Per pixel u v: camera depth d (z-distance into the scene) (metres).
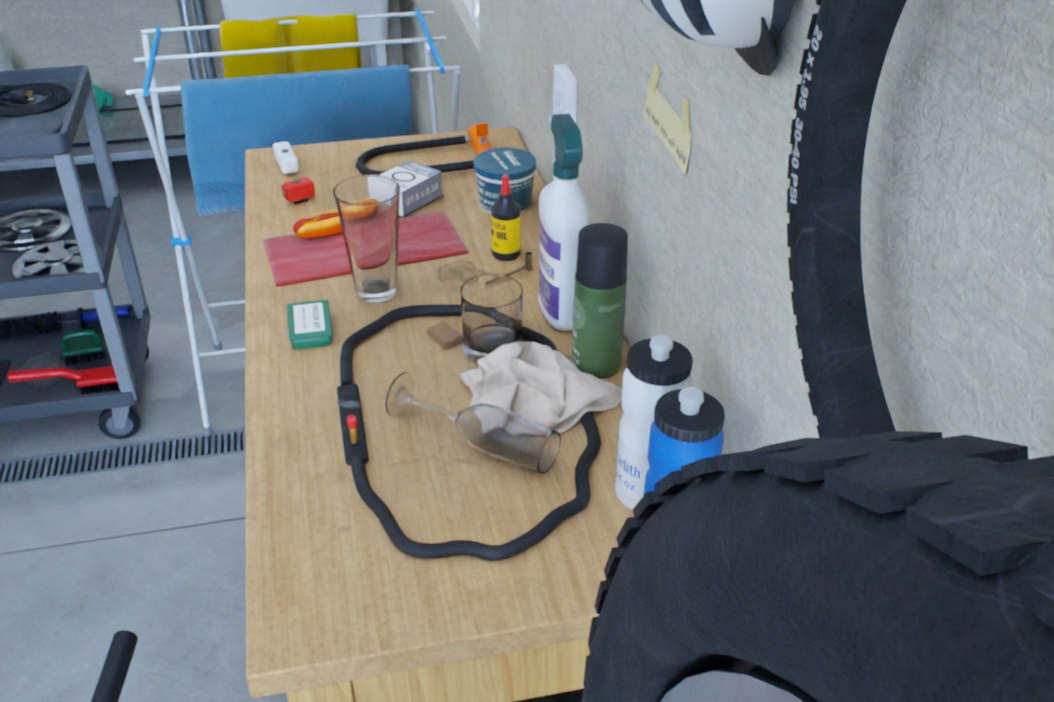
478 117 2.462
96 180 3.797
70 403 2.475
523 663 1.103
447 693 1.104
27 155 2.111
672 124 1.144
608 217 1.453
